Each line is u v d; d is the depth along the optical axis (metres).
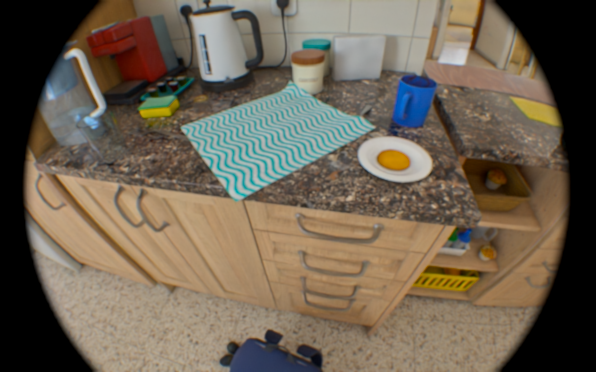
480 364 0.854
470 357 0.886
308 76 0.613
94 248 0.915
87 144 0.539
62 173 0.495
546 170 0.610
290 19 0.733
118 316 1.079
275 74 0.786
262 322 1.065
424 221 0.362
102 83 0.718
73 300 1.122
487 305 0.948
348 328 1.029
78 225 0.782
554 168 0.420
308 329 1.036
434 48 3.633
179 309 1.113
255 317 1.082
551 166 0.419
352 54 0.669
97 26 0.637
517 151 0.426
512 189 0.679
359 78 0.723
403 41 0.711
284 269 0.690
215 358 0.957
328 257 0.578
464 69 0.767
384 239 0.480
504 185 0.717
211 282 0.894
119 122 0.609
